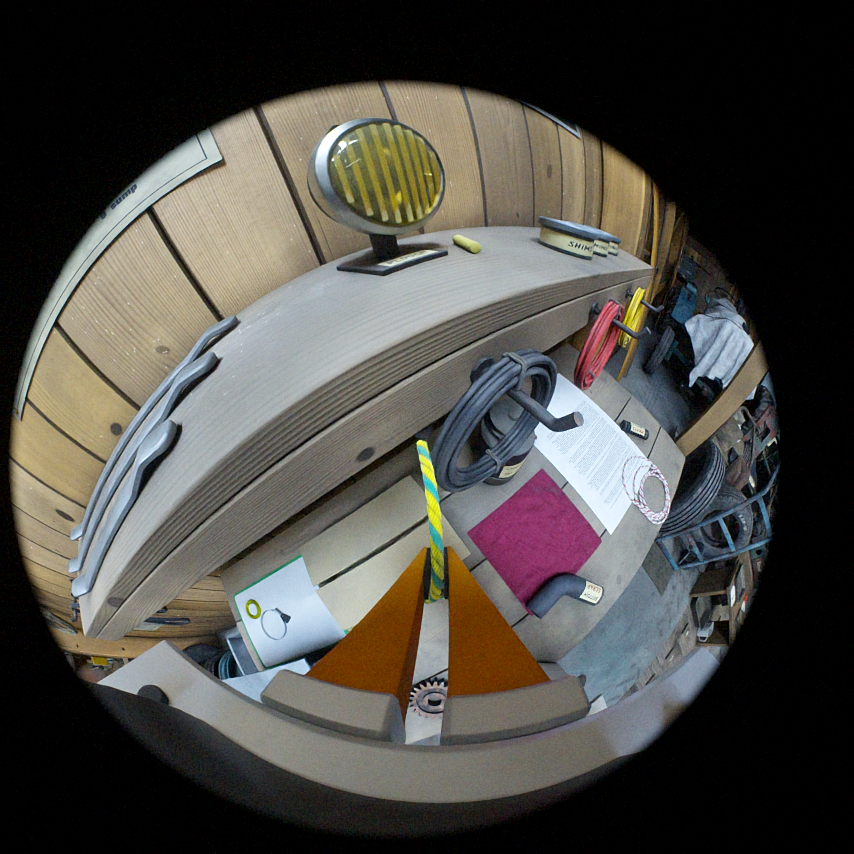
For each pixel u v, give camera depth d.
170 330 0.147
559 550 0.393
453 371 0.125
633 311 0.167
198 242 0.097
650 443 0.422
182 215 0.060
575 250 0.127
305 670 0.241
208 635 1.074
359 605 0.336
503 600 0.380
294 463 0.110
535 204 0.194
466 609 0.063
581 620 0.308
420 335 0.093
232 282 0.158
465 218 0.208
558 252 0.141
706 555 0.495
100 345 0.083
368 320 0.101
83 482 0.130
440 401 0.140
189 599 0.559
